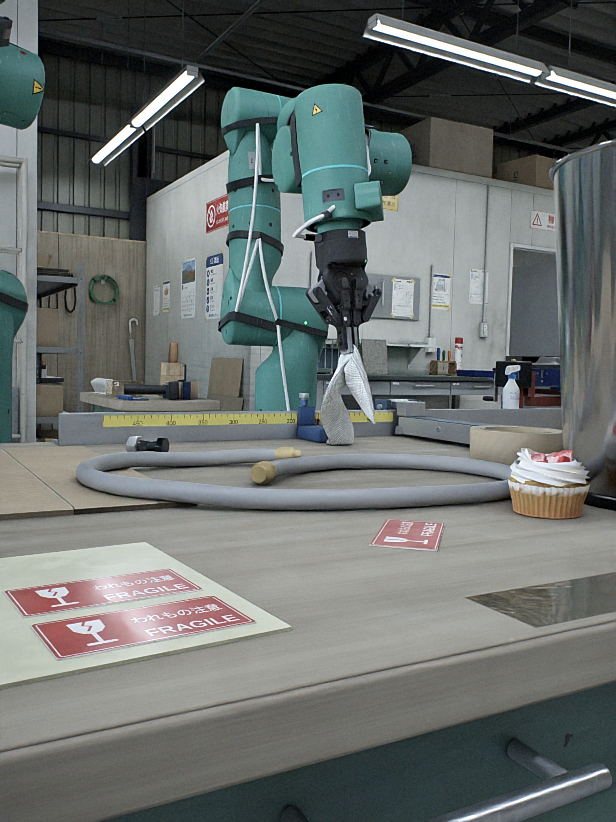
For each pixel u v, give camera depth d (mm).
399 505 640
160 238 7329
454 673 321
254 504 613
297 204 5648
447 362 6265
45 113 7312
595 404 671
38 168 7328
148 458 822
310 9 6567
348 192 1051
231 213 1480
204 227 6320
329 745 292
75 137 7433
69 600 372
